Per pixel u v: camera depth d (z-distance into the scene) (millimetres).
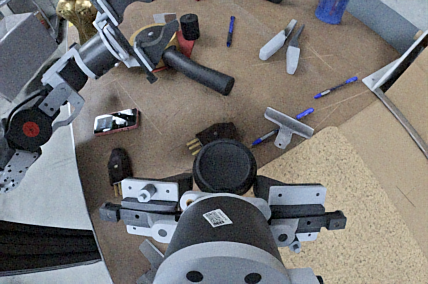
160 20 496
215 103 357
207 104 358
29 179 1261
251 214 91
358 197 264
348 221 250
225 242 65
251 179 185
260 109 347
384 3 383
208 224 78
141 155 321
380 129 315
